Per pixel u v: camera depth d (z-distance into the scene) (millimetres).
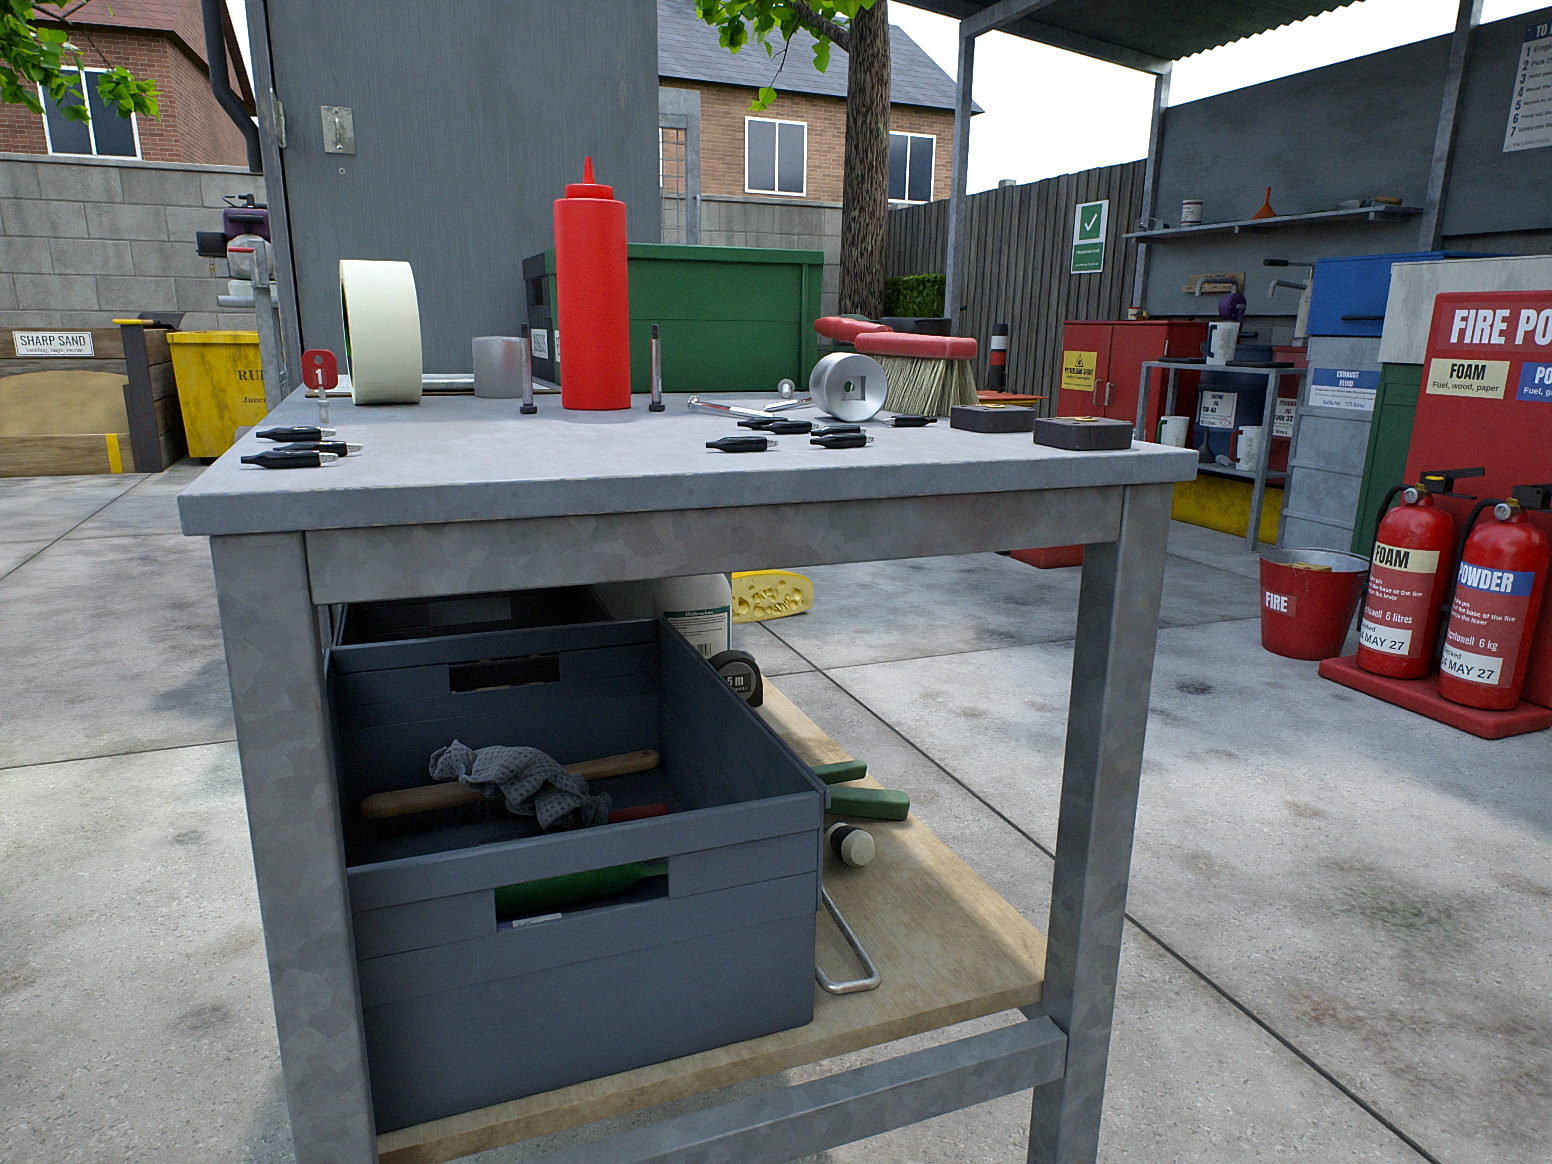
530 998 582
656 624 977
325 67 1120
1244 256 4850
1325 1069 1246
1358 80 4223
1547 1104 1194
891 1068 651
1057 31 4926
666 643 950
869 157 7337
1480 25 3749
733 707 769
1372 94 4170
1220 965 1446
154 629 2922
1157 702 2455
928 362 779
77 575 3511
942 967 725
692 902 606
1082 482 562
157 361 5944
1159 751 2172
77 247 6463
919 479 524
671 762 969
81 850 1716
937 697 2469
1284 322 4732
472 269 1226
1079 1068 694
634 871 783
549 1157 579
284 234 1135
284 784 453
